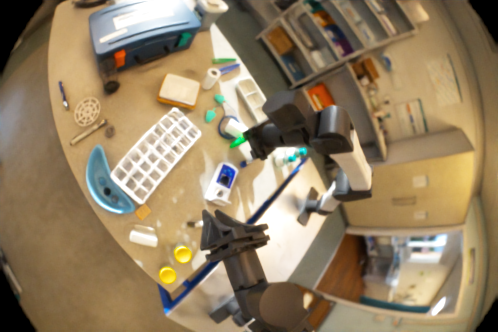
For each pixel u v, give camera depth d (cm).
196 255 45.9
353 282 285.9
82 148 29.3
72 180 69.2
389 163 157.8
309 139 29.0
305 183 81.2
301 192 78.7
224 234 24.2
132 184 37.5
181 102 45.0
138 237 32.1
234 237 21.3
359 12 112.3
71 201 67.0
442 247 172.9
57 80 20.6
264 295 15.0
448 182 102.6
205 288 46.5
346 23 133.5
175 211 44.5
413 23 61.8
